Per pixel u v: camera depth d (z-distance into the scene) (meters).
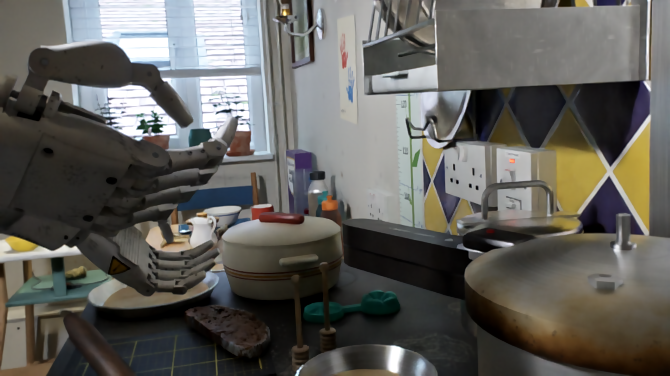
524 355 0.347
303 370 0.650
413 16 0.712
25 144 0.311
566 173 0.716
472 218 0.640
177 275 0.731
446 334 0.781
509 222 0.616
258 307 0.918
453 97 0.906
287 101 2.893
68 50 0.320
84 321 0.536
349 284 1.007
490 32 0.545
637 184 0.601
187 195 0.401
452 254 0.483
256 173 2.896
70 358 0.761
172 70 2.785
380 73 0.783
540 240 0.439
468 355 0.717
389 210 1.381
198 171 0.384
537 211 0.666
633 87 0.596
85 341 0.515
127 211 0.369
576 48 0.566
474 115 0.931
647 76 0.574
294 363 0.697
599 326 0.309
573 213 0.642
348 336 0.790
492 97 0.880
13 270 2.699
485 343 0.386
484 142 0.897
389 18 0.686
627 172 0.614
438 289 0.500
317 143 2.314
